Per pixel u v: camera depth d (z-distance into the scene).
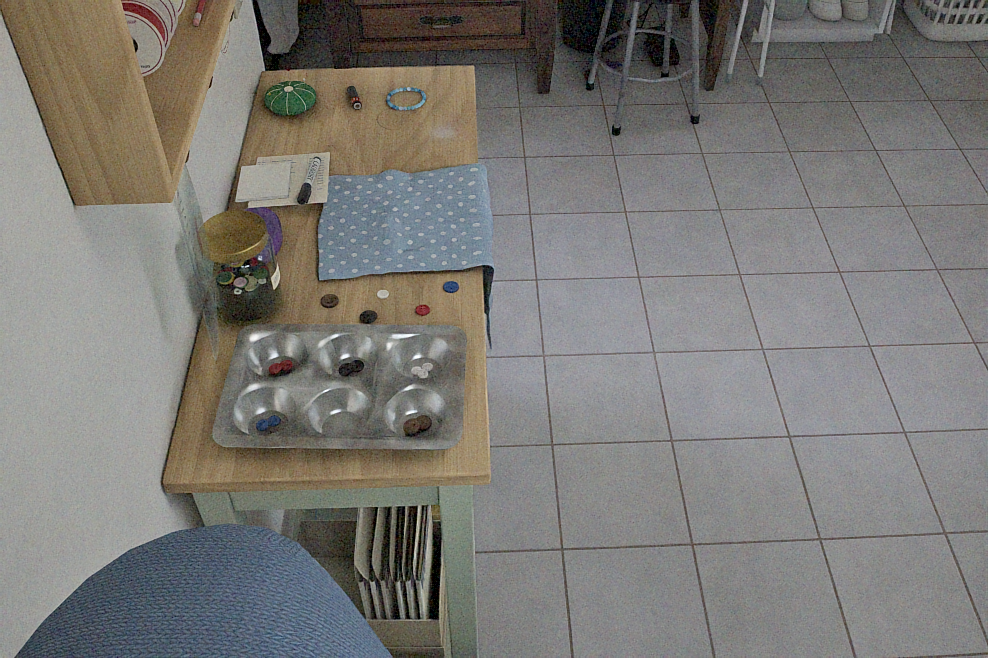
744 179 2.686
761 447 2.049
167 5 0.834
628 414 2.112
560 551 1.878
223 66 1.350
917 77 3.055
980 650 1.728
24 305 0.725
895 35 3.237
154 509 1.009
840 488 1.975
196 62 0.956
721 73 3.066
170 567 0.272
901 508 1.941
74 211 0.824
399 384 1.081
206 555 0.278
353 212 1.324
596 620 1.777
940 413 2.109
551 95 2.977
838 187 2.662
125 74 0.734
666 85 3.017
